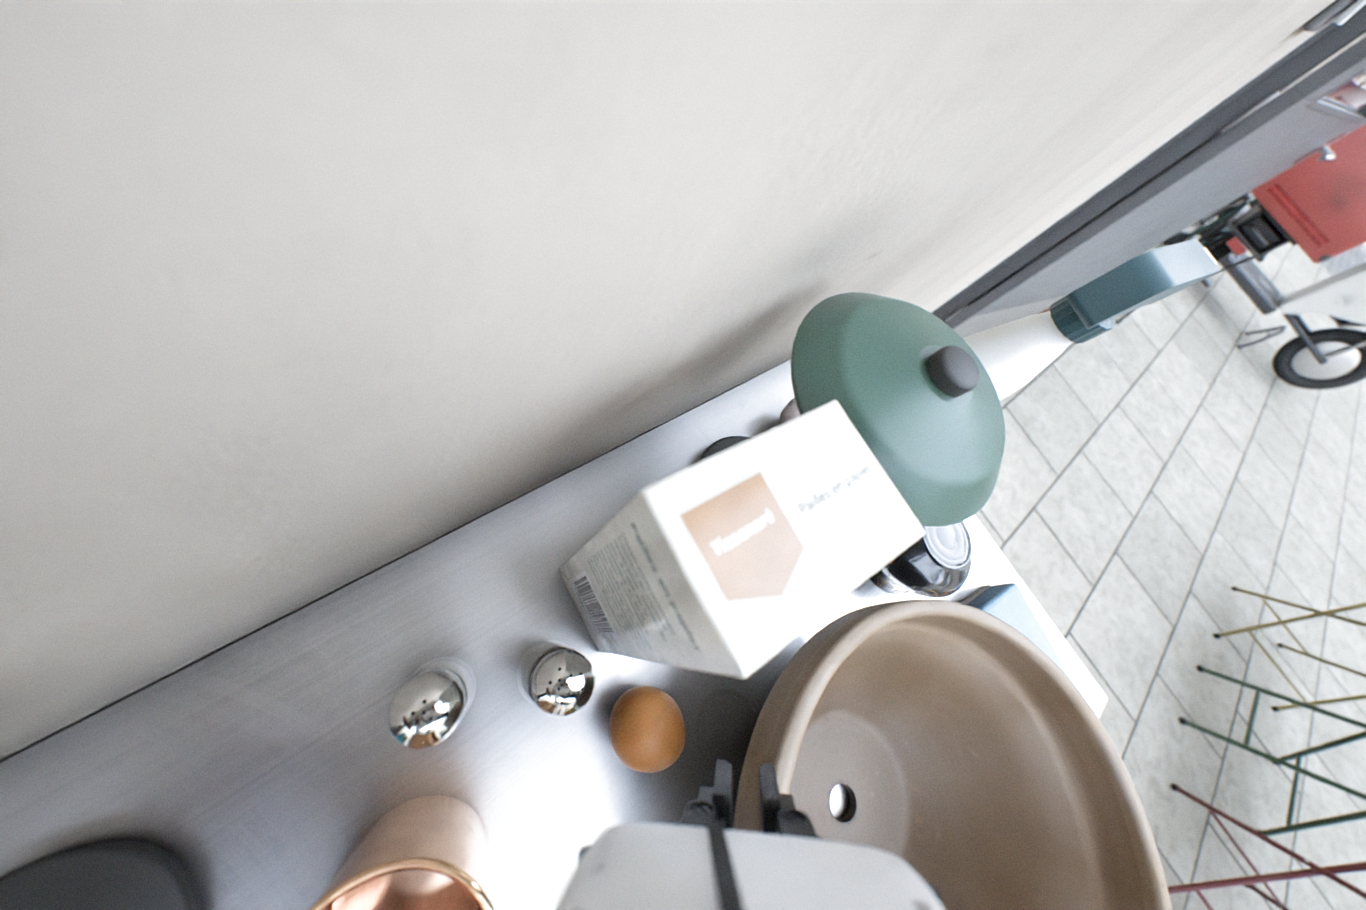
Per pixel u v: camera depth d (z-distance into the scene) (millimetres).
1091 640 1819
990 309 1862
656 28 83
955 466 224
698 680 348
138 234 67
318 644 277
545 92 82
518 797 285
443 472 219
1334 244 1813
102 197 61
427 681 222
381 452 166
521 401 197
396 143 76
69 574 127
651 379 277
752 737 252
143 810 231
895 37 124
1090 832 304
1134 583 2043
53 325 71
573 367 196
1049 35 174
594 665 327
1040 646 434
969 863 331
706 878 116
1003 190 367
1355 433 3747
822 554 168
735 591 151
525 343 156
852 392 221
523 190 99
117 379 84
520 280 125
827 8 102
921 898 114
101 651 181
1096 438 2349
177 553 149
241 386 102
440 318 120
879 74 135
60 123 53
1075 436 2287
